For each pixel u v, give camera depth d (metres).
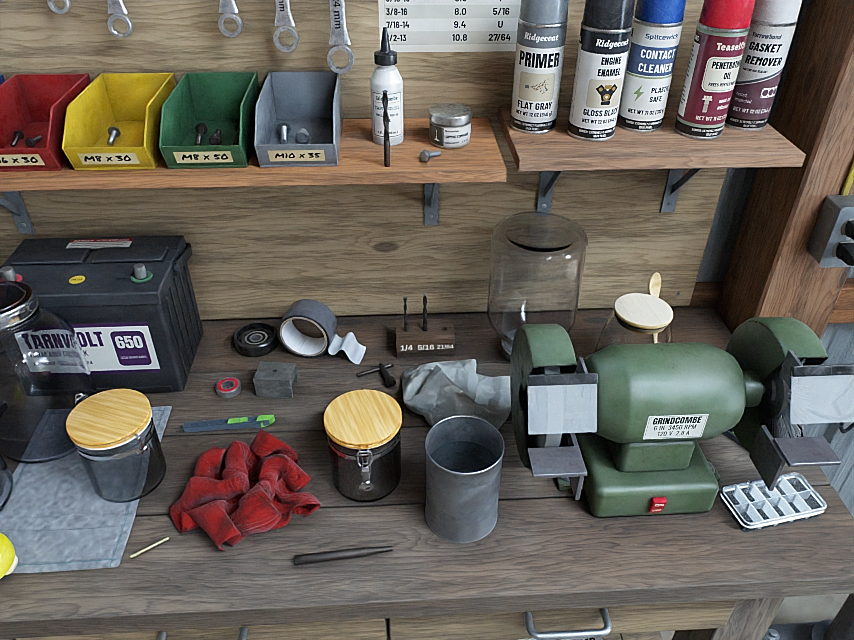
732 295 1.313
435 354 1.233
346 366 1.213
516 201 1.203
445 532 0.922
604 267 1.296
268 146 0.916
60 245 1.139
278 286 1.275
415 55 1.048
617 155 0.956
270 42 1.024
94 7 0.982
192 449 1.053
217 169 0.942
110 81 1.035
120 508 0.959
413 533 0.936
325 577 0.881
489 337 1.282
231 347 1.251
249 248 1.225
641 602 0.892
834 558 0.911
